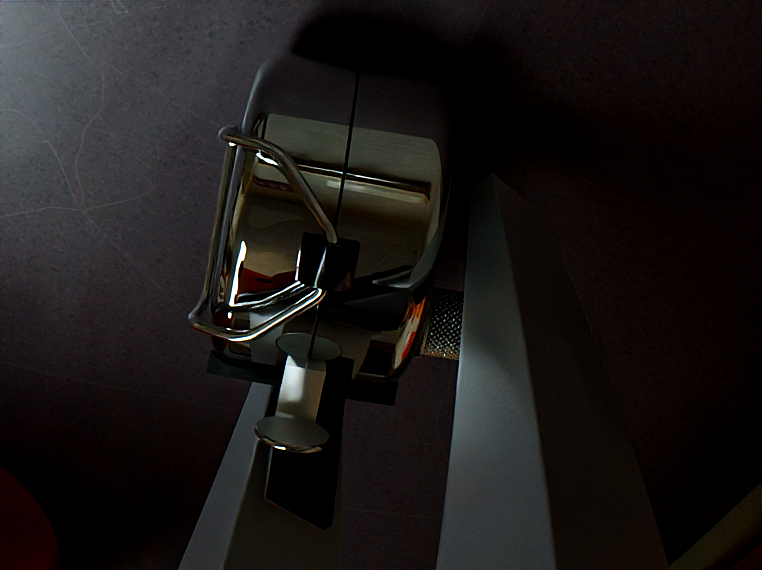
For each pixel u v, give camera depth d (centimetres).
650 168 16.0
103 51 17.8
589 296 17.4
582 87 15.7
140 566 23.7
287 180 13.6
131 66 17.8
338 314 13.6
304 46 16.8
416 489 20.4
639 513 10.1
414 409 19.5
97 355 20.9
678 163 15.8
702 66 14.9
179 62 17.5
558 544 8.7
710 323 16.9
